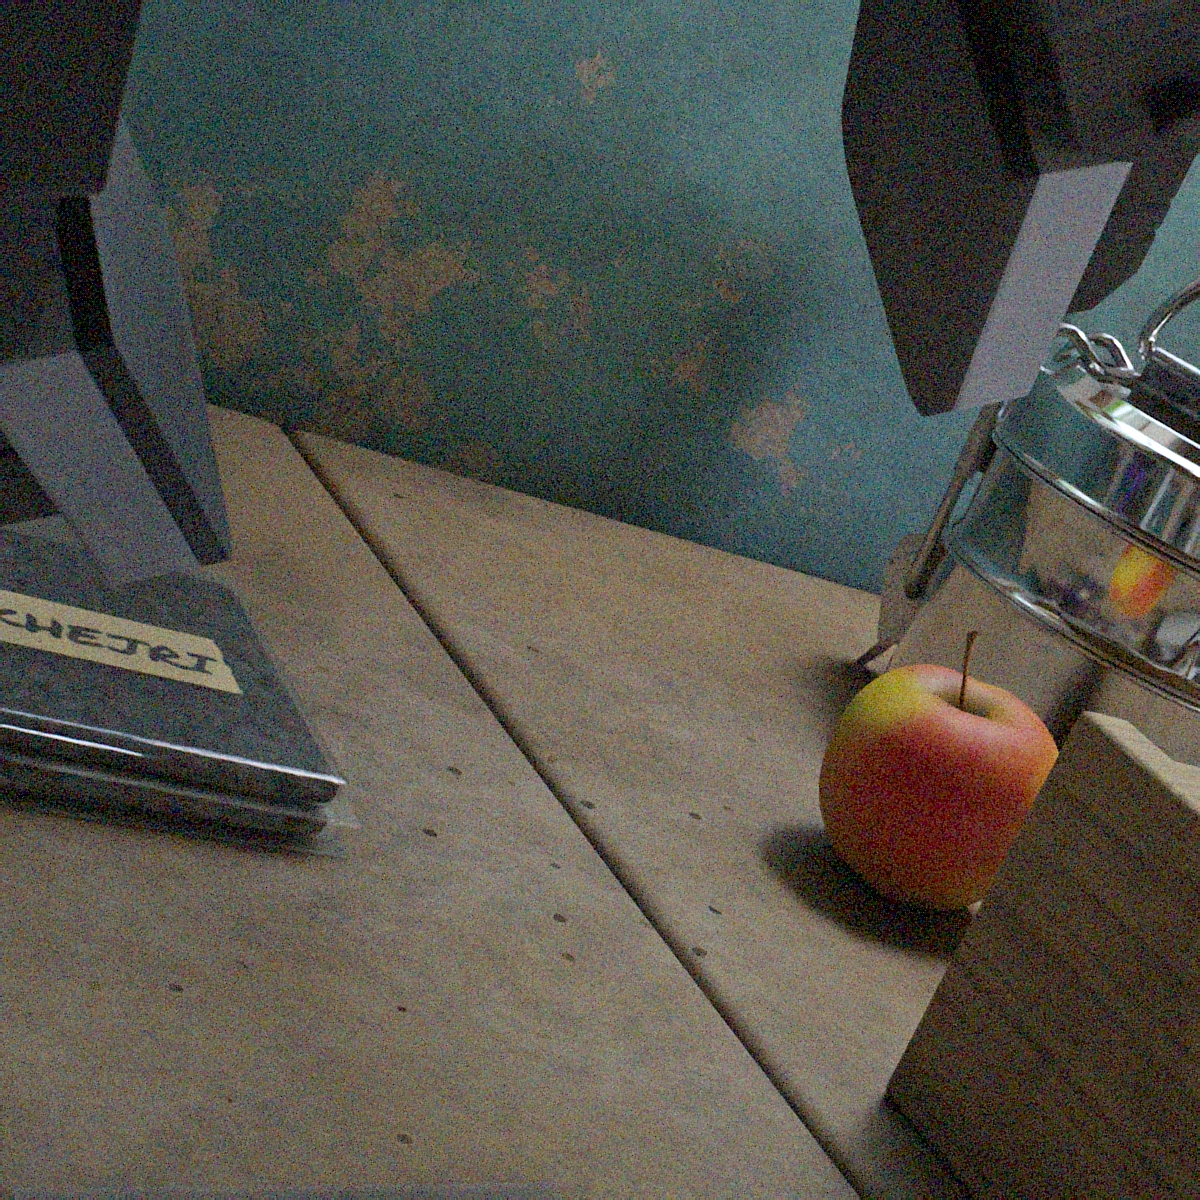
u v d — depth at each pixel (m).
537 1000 0.444
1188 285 0.720
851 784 0.565
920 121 0.131
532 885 0.489
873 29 0.138
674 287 0.764
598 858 0.520
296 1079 0.377
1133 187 0.131
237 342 0.685
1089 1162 0.435
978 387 0.144
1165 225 0.874
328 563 0.607
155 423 0.112
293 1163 0.355
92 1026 0.361
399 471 0.712
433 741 0.534
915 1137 0.468
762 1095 0.453
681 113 0.739
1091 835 0.455
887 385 0.831
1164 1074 0.427
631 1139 0.413
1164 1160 0.422
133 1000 0.374
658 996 0.471
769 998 0.495
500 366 0.739
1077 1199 0.435
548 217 0.727
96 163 0.076
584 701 0.607
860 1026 0.505
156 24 0.633
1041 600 0.666
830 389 0.817
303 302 0.692
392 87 0.680
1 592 0.450
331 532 0.630
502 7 0.690
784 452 0.817
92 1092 0.346
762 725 0.659
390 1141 0.374
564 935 0.475
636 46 0.720
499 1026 0.427
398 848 0.474
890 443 0.842
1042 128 0.117
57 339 0.103
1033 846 0.466
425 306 0.716
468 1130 0.389
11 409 0.106
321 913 0.433
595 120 0.723
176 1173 0.338
